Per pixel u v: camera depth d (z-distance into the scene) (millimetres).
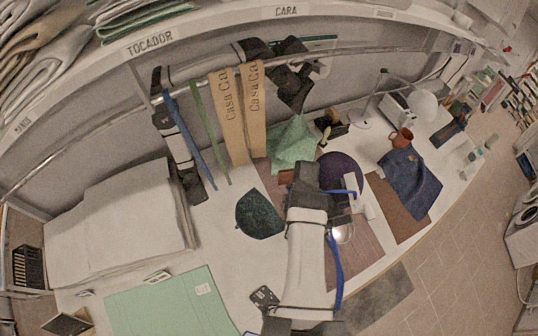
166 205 562
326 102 927
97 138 519
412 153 798
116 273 512
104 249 478
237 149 493
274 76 434
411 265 1316
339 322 164
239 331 487
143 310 495
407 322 1070
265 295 539
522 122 2577
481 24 671
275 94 751
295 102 521
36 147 372
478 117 2323
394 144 804
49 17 99
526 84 2076
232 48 359
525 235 888
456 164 771
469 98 1794
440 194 694
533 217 812
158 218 542
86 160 555
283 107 837
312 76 735
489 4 337
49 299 1001
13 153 306
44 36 97
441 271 1243
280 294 549
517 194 1516
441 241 1384
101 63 162
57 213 650
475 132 2113
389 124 888
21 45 78
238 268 591
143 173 604
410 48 418
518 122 2342
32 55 103
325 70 463
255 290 556
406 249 594
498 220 1383
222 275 578
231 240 636
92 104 421
